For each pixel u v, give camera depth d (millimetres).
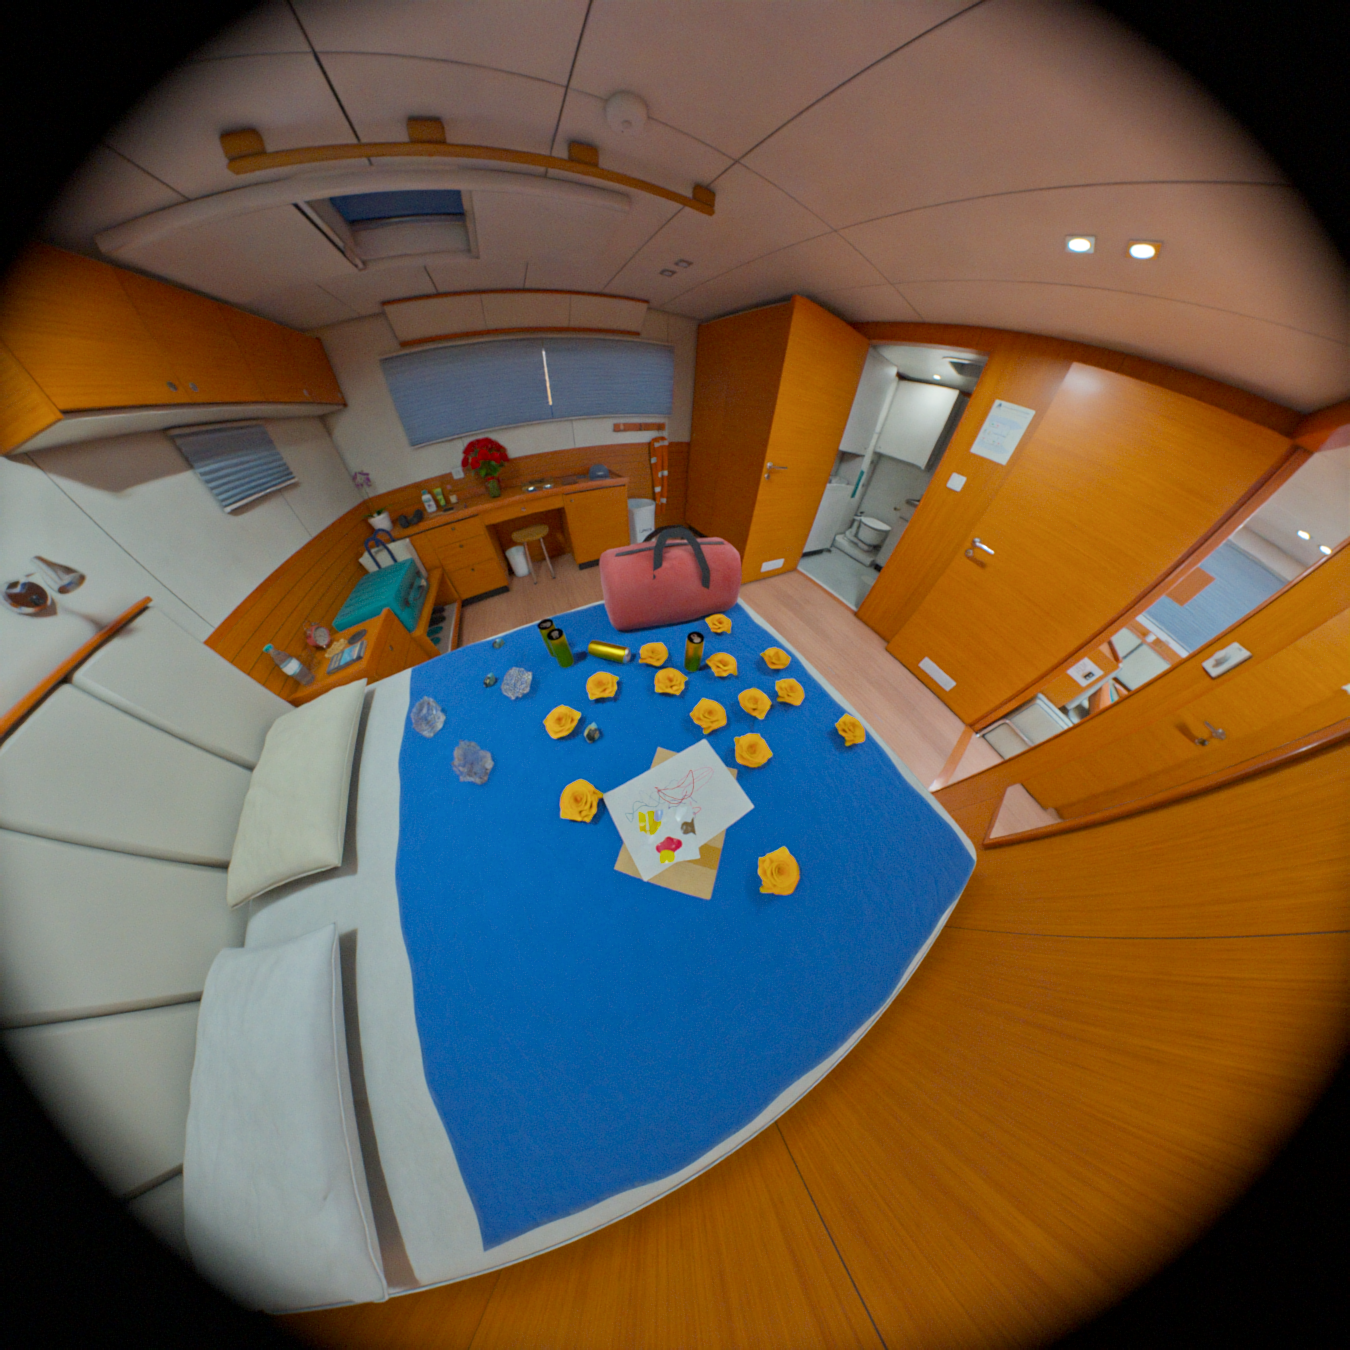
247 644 451
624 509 2065
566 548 2490
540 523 2166
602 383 1587
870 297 738
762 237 521
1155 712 241
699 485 2450
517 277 739
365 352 735
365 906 322
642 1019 289
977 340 635
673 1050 256
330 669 688
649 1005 306
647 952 368
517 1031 249
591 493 1835
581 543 2089
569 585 2149
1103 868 187
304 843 297
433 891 379
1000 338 554
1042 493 691
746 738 635
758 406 1493
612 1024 280
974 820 631
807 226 422
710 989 327
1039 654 906
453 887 394
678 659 854
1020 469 732
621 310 1194
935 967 315
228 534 386
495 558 1784
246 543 457
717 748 662
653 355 1569
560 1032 260
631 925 399
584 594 2069
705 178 294
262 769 335
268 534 552
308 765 390
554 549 2430
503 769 582
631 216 450
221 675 335
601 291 1017
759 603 2102
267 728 449
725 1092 207
